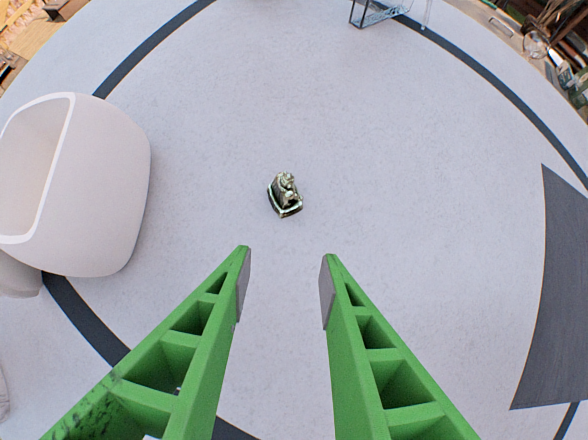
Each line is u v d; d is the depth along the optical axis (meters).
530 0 1.234
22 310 0.199
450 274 0.212
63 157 0.117
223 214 0.225
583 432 0.139
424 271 0.213
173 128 0.245
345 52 0.268
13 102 0.277
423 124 0.246
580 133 0.260
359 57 0.266
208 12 0.291
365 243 0.219
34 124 0.149
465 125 0.248
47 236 0.112
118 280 0.212
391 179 0.231
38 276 0.195
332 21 0.283
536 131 0.252
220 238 0.220
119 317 0.204
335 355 0.059
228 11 0.290
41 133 0.164
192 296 0.060
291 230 0.222
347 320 0.057
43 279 0.209
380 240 0.219
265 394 0.191
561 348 0.181
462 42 0.286
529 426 0.160
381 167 0.234
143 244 0.219
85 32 0.304
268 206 0.226
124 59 0.274
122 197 0.171
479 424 0.171
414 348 0.198
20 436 0.152
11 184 0.142
